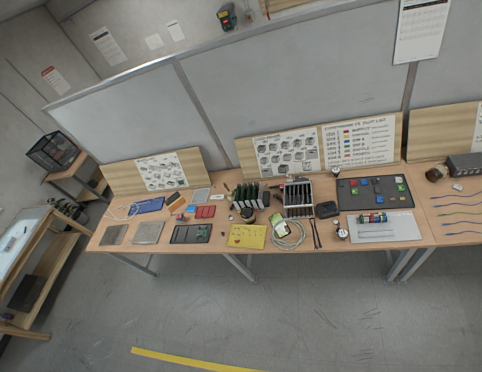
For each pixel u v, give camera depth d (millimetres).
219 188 1665
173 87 1256
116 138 1636
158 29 3348
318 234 1204
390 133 1247
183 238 1470
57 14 3216
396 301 1564
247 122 1402
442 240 982
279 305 1811
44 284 2475
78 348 2074
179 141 1597
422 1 795
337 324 1599
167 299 2145
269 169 1537
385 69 1043
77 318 2304
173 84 1240
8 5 2112
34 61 2987
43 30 3108
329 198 1323
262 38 1004
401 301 1553
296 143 1405
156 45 3551
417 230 1041
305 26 943
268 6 2948
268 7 2958
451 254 1623
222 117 1392
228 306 1931
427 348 1331
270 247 1245
